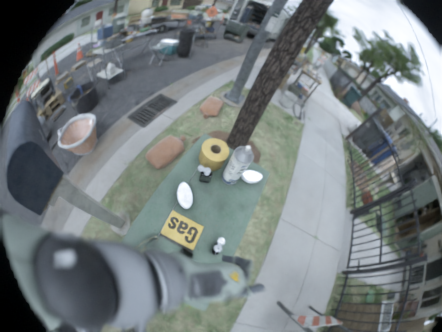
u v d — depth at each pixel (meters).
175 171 0.562
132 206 1.208
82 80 1.484
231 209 0.575
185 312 0.962
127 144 1.421
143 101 1.748
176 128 1.734
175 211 0.501
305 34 0.549
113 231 1.041
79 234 0.847
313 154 2.407
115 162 1.289
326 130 3.050
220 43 3.836
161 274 0.100
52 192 0.208
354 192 2.264
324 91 4.772
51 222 0.692
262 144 2.085
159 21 2.753
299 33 0.553
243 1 3.692
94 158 1.207
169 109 1.822
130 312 0.065
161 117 1.722
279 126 2.423
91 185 1.092
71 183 0.408
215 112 1.942
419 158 4.126
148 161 1.444
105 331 0.500
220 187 0.598
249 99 1.098
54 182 0.206
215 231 0.520
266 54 4.633
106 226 1.028
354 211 2.065
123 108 1.589
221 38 4.268
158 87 1.959
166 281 0.099
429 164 2.862
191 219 0.509
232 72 2.832
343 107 4.885
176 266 0.118
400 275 2.220
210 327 0.937
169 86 2.040
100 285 0.051
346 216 2.092
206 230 0.511
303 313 1.225
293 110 2.830
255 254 1.415
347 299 1.428
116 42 1.062
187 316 0.947
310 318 0.886
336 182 2.339
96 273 0.054
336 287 1.505
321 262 1.589
